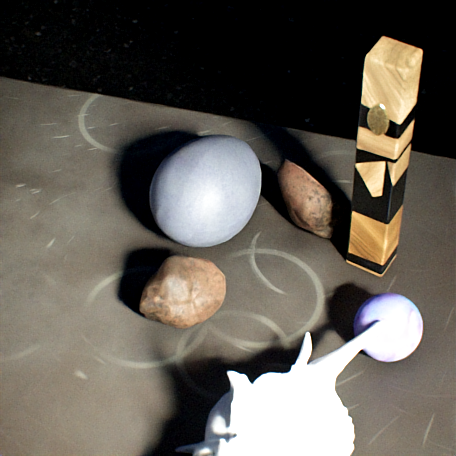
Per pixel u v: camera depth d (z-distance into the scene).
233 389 0.536
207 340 0.635
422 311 0.646
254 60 1.964
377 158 0.602
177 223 0.643
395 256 0.672
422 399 0.606
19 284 0.664
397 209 0.636
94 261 0.675
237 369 0.622
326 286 0.660
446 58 1.961
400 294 0.655
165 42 2.002
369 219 0.636
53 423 0.600
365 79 0.571
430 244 0.680
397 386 0.612
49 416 0.603
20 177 0.724
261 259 0.675
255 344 0.633
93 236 0.689
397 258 0.673
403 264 0.670
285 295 0.656
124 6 2.076
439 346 0.630
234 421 0.543
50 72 1.953
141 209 0.703
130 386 0.615
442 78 1.926
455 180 0.716
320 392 0.579
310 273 0.667
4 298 0.657
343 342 0.633
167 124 0.755
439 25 2.024
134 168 0.727
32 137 0.748
